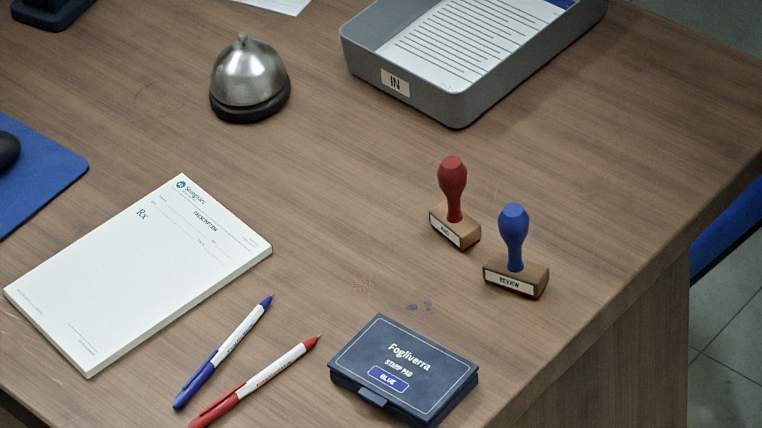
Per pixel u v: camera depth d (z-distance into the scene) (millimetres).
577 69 1827
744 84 1773
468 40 1878
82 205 1784
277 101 1838
